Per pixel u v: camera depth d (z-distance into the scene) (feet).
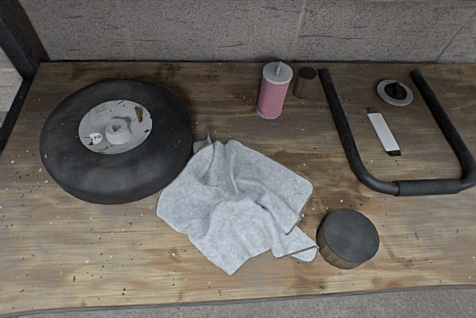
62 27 2.238
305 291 1.498
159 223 1.650
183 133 1.704
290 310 2.095
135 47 2.431
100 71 2.286
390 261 1.604
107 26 2.260
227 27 2.334
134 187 1.528
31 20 2.176
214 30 2.349
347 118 2.163
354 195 1.817
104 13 2.172
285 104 2.206
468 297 2.214
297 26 2.368
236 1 2.166
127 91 1.837
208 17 2.256
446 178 1.922
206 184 1.671
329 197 1.799
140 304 1.432
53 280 1.456
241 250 1.548
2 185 1.719
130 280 1.480
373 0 2.224
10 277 1.453
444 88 2.408
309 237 1.655
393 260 1.608
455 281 1.565
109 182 1.500
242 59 2.596
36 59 2.253
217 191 1.676
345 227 1.547
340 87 2.339
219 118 2.096
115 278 1.481
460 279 1.572
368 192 1.834
